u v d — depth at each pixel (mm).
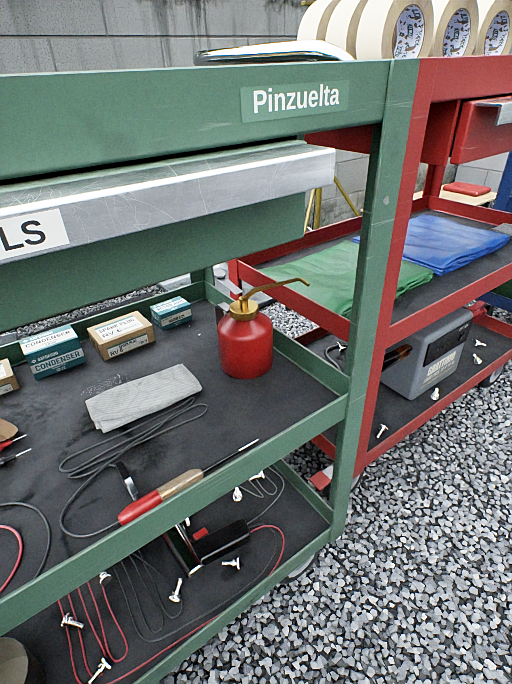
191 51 1585
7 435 531
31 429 542
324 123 307
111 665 574
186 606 638
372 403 724
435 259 891
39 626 622
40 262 227
